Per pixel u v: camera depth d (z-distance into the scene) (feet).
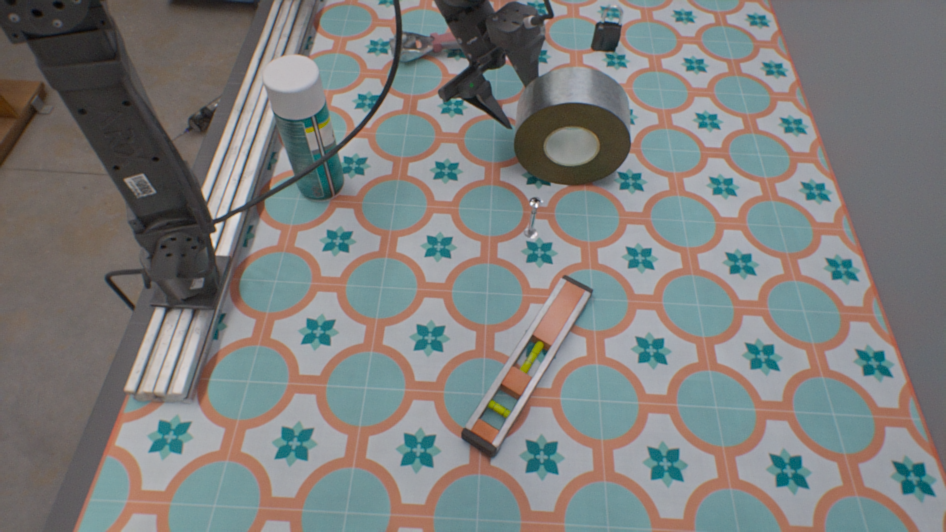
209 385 2.134
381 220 2.558
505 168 2.743
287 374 2.166
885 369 2.257
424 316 2.313
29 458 4.793
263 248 2.459
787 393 2.191
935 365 2.117
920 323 2.198
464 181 2.692
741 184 2.737
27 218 6.057
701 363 2.245
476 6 2.300
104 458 1.987
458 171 2.723
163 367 2.060
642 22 3.372
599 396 2.160
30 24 1.227
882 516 1.969
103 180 6.356
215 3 8.075
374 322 2.292
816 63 2.988
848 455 2.075
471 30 2.315
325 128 2.306
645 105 3.003
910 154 2.298
